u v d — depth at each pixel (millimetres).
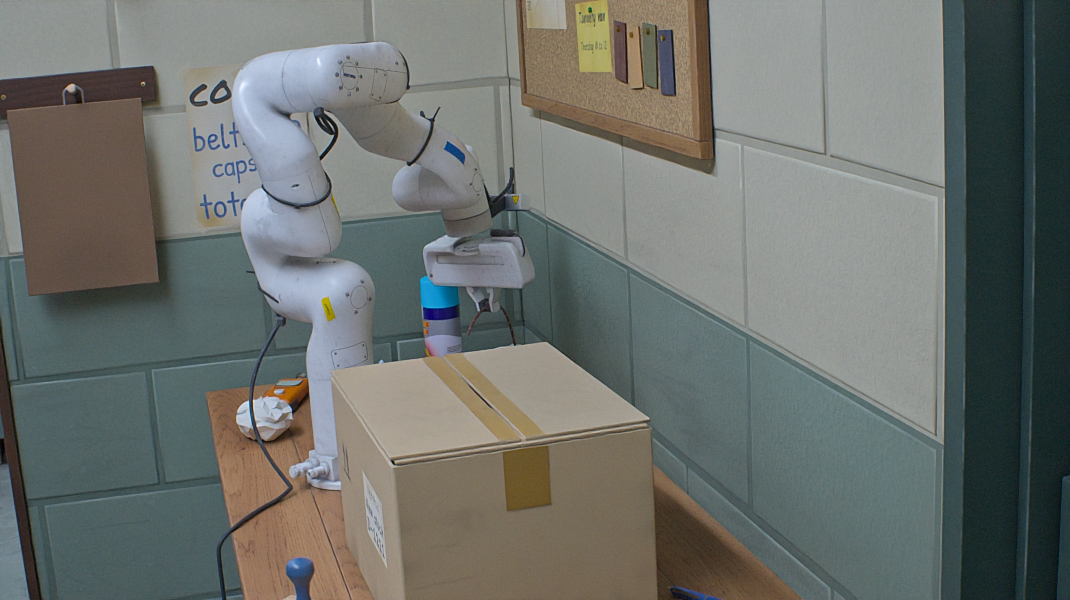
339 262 2087
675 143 1870
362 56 2005
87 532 2715
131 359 2677
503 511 1554
